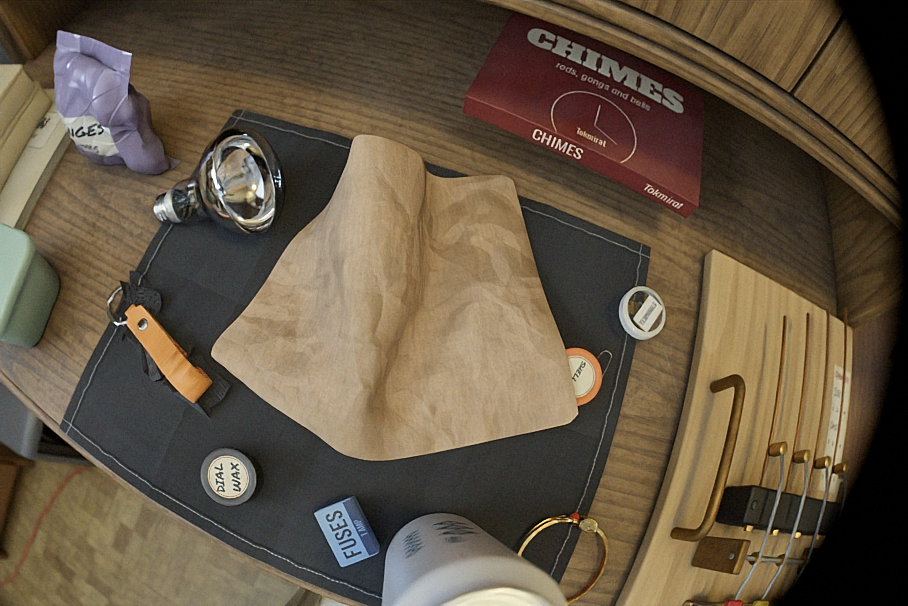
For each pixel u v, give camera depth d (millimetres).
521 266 325
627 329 294
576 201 359
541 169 372
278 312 317
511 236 336
